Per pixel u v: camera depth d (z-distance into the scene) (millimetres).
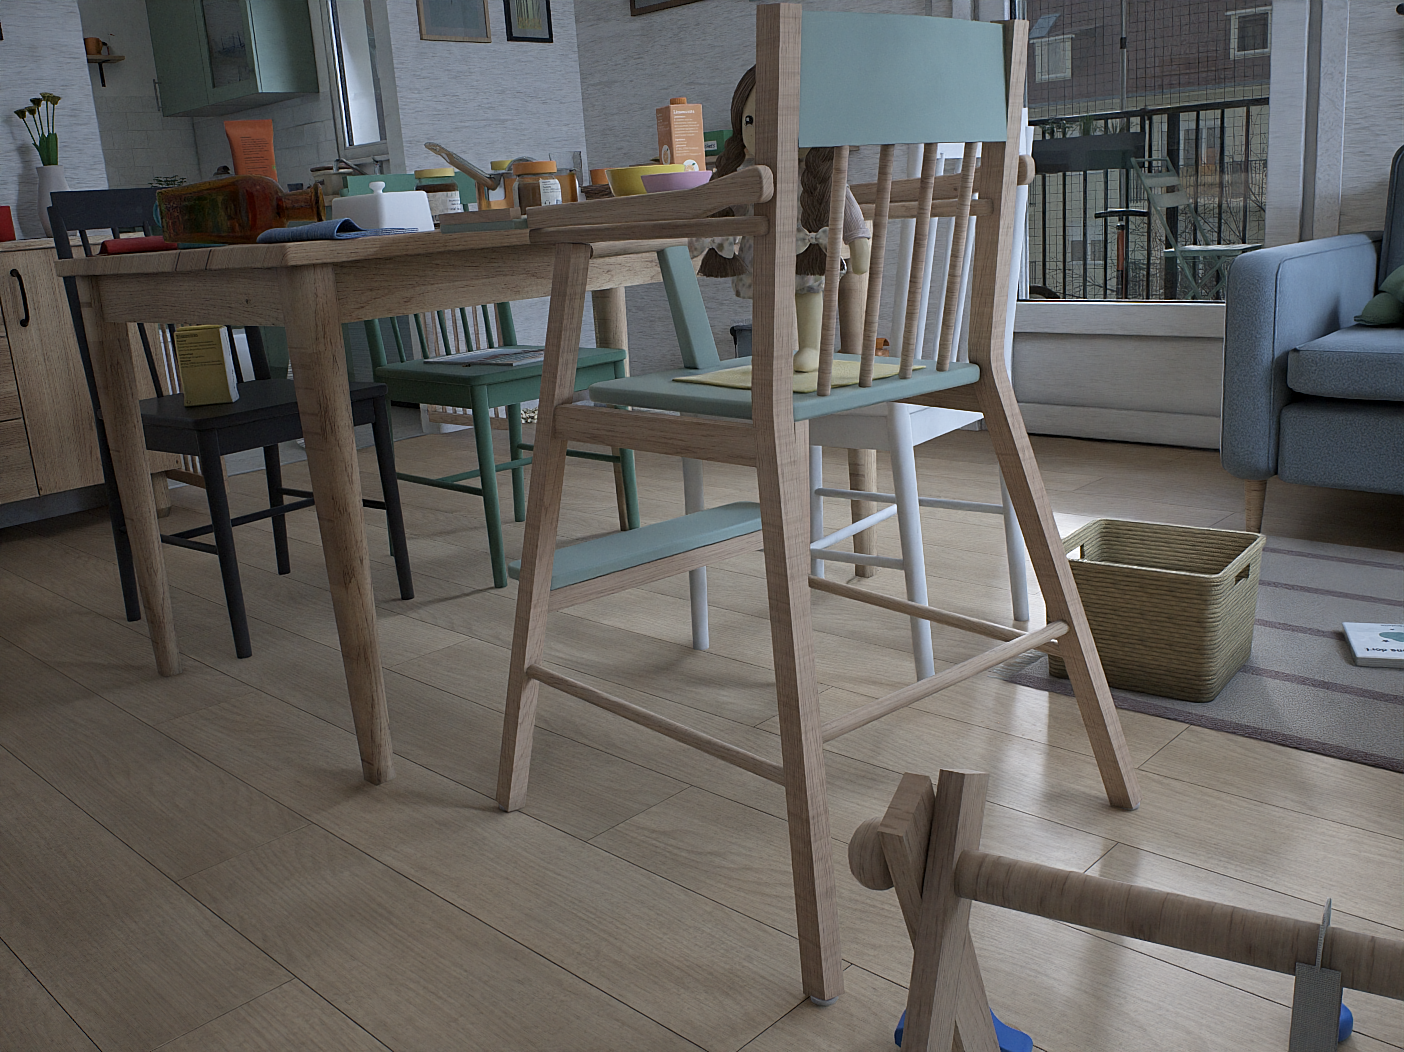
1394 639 1946
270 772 1807
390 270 1657
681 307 1547
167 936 1393
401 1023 1214
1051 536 1464
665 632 2291
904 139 1213
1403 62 2905
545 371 1471
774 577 1221
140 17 6913
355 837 1597
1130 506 2936
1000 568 2532
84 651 2408
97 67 6787
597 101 4833
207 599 2703
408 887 1467
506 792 1631
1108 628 1861
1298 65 3052
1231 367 2506
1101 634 1871
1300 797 1526
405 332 5072
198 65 6325
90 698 2153
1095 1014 1156
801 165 1372
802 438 1768
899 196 1511
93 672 2285
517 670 1581
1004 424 1438
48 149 3394
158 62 6631
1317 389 2388
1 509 3551
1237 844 1430
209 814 1686
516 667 1582
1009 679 1954
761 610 2377
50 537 3397
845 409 1288
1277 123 3120
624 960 1295
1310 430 2442
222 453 2240
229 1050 1188
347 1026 1215
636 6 4557
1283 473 2501
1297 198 3129
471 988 1264
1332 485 2440
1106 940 1269
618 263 1945
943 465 3509
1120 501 2988
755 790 1652
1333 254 2611
